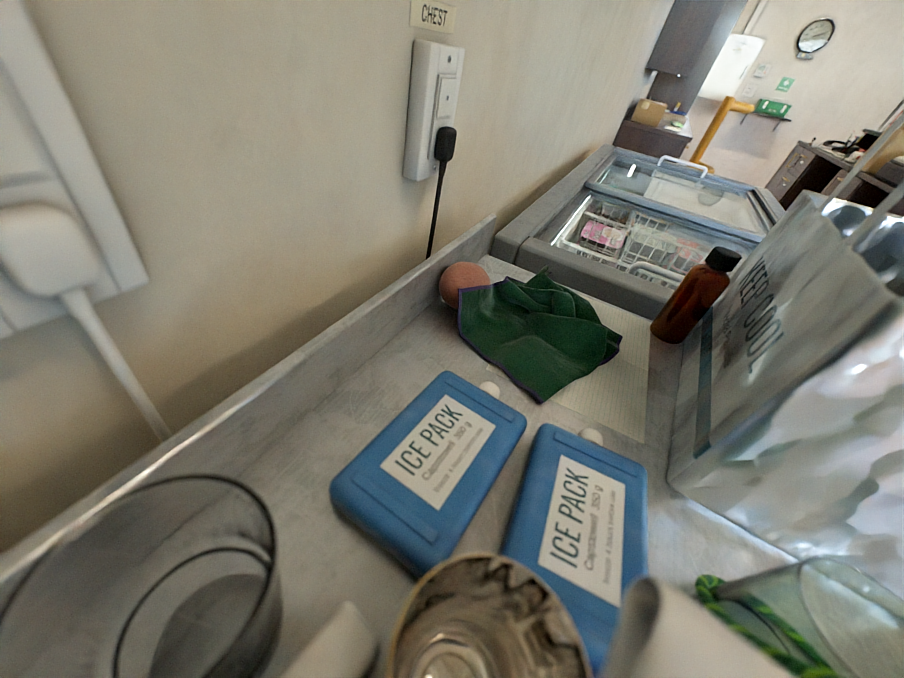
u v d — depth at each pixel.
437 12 0.340
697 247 1.245
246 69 0.214
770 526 0.281
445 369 0.372
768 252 0.371
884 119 4.200
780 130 4.613
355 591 0.218
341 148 0.307
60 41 0.149
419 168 0.390
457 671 0.198
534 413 0.349
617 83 1.535
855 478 0.233
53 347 0.190
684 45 2.147
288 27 0.226
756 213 1.197
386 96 0.328
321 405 0.313
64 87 0.155
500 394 0.359
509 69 0.533
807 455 0.241
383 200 0.394
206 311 0.260
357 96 0.298
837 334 0.205
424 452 0.262
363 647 0.157
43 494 0.218
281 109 0.244
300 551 0.229
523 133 0.718
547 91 0.738
